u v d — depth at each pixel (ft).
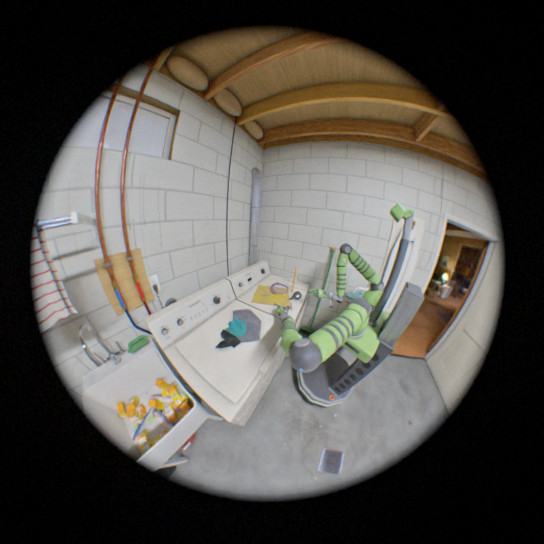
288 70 0.837
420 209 2.013
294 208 4.176
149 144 1.162
